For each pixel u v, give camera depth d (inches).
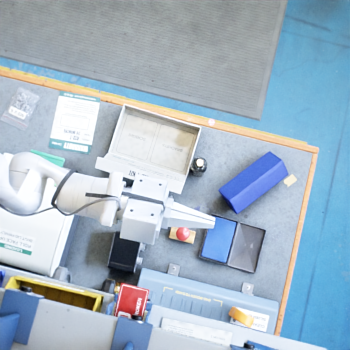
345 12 96.70
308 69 95.21
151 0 96.38
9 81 59.70
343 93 94.72
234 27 95.93
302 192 58.51
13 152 58.66
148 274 55.41
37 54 94.74
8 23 95.42
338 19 96.51
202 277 57.17
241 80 94.62
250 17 96.17
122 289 38.50
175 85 94.34
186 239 55.03
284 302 56.94
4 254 51.18
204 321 39.66
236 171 58.72
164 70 94.67
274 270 57.37
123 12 95.98
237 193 55.76
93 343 25.99
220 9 96.34
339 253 91.03
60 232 51.18
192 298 54.81
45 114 59.27
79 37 95.25
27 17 95.65
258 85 94.58
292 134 93.62
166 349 26.00
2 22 95.47
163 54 95.05
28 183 39.45
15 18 95.56
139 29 95.64
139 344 25.94
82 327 26.08
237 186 56.44
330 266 90.72
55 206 41.31
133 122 59.20
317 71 95.18
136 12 96.01
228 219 57.76
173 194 58.29
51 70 94.56
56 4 96.05
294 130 93.72
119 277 57.05
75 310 26.19
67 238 54.13
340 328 89.40
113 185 38.15
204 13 96.20
